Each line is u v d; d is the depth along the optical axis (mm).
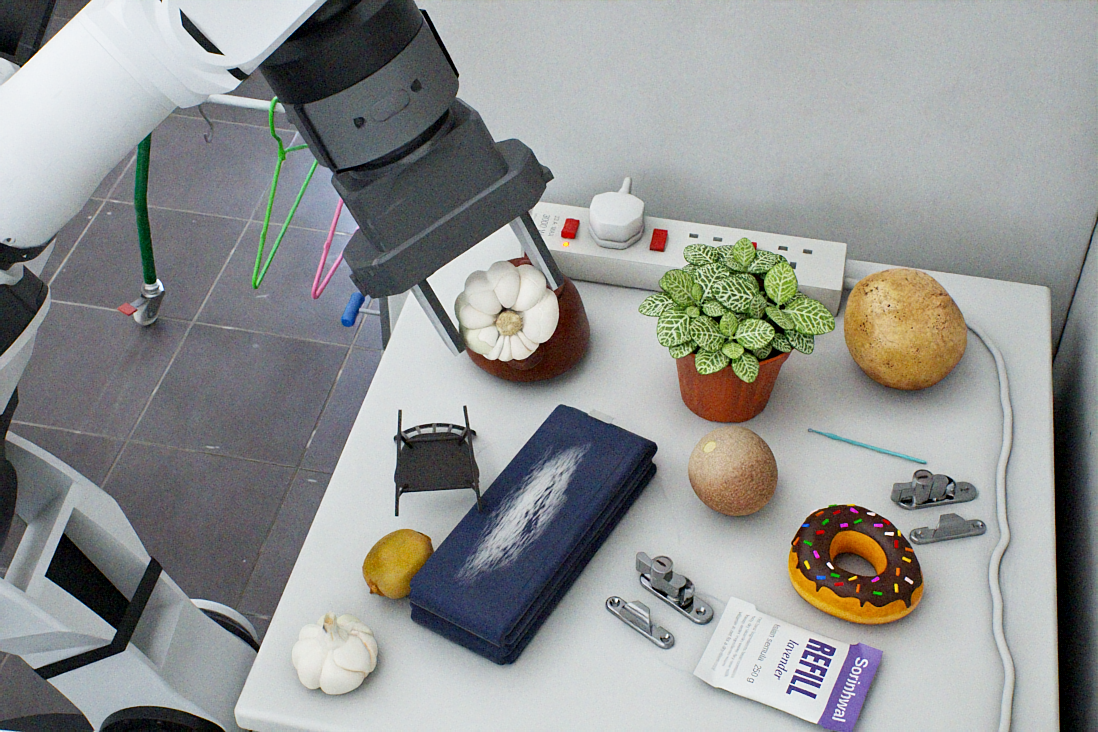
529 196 880
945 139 1449
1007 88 1400
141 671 1504
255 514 2558
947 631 1179
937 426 1331
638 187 1560
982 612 1192
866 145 1471
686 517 1258
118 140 786
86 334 2863
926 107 1430
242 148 3270
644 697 1136
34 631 1432
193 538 2521
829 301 1415
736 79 1453
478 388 1362
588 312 1432
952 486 1271
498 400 1351
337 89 804
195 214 3113
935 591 1206
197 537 2523
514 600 1143
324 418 2713
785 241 1454
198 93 783
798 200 1530
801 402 1351
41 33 1308
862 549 1210
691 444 1315
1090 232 1485
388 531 1246
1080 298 1506
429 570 1163
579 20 1446
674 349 1264
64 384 2770
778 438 1320
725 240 1455
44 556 1445
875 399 1354
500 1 1450
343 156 830
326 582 1210
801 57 1423
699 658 1161
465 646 1157
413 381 1367
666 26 1431
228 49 759
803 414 1341
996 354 1386
